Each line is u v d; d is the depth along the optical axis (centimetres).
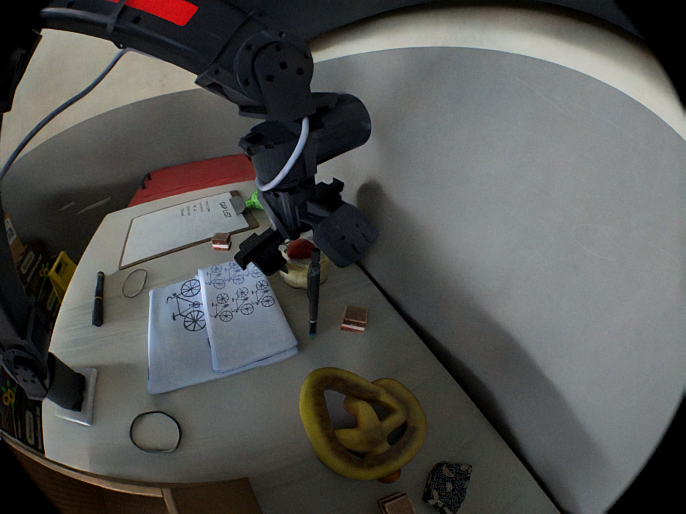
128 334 22.6
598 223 8.4
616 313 7.2
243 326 26.1
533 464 11.4
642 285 5.0
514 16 7.1
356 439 15.1
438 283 25.0
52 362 9.8
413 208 26.0
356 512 11.3
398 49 19.3
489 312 19.1
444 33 13.6
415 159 23.6
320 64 34.6
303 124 15.8
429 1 11.3
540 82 8.9
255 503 10.6
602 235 8.3
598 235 8.6
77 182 63.6
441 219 22.7
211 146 97.0
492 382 19.0
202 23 7.2
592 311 9.3
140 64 52.7
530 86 9.8
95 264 31.3
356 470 12.7
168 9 5.2
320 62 34.4
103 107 53.8
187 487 5.2
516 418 15.4
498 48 10.3
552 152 10.5
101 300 24.4
